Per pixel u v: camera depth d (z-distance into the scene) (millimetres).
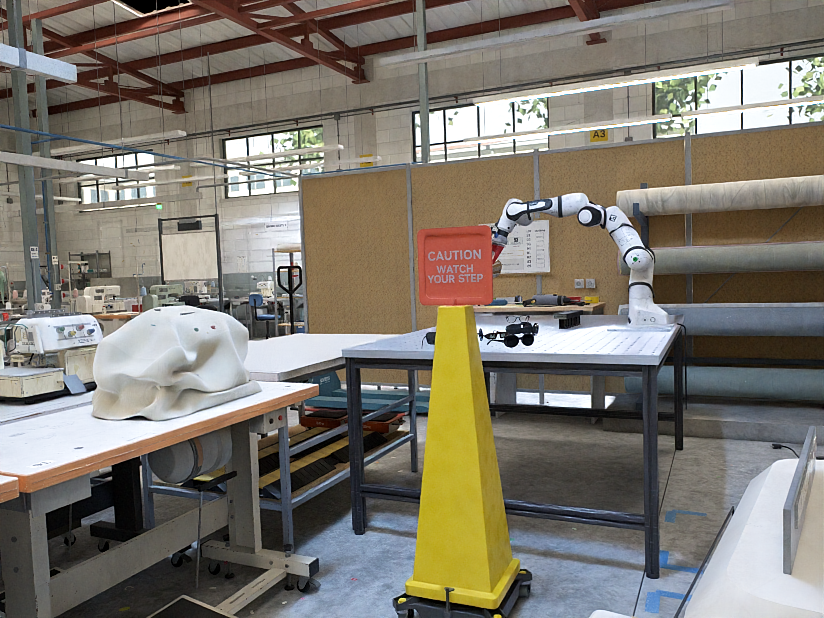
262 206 12006
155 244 13122
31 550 1725
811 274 4762
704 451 4113
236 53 11133
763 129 4817
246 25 8296
